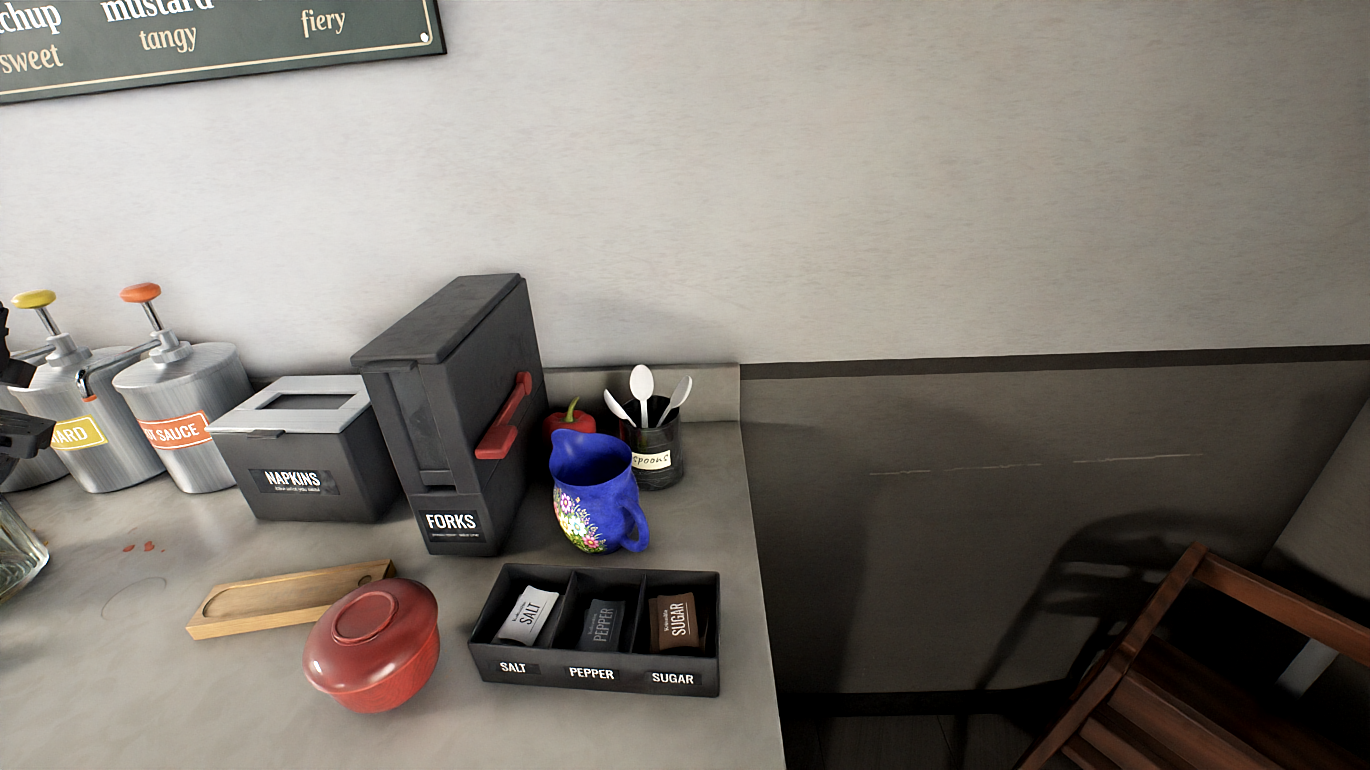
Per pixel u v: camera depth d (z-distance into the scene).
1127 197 0.686
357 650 0.410
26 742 0.429
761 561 1.024
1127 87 0.626
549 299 0.790
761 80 0.644
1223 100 0.626
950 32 0.610
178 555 0.632
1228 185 0.672
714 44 0.628
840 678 1.192
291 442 0.612
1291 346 0.773
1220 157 0.657
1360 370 0.787
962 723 1.223
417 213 0.737
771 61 0.634
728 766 0.399
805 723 1.252
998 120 0.652
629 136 0.681
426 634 0.437
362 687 0.398
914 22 0.607
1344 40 0.589
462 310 0.581
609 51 0.636
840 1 0.601
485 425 0.579
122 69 0.646
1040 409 0.843
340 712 0.450
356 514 0.659
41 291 0.680
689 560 0.594
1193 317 0.759
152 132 0.696
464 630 0.523
